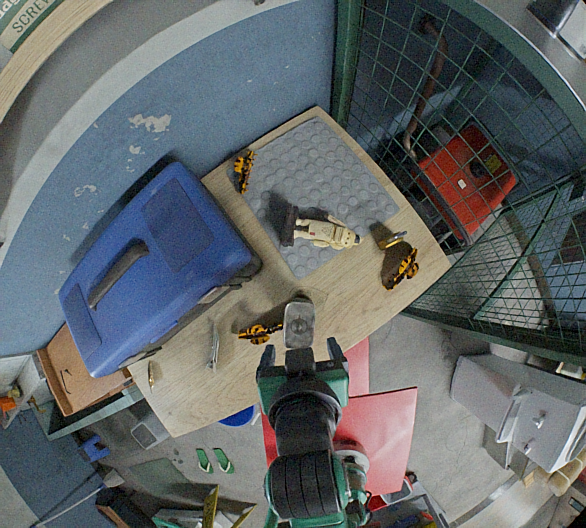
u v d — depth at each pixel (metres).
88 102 0.201
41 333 0.522
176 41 0.208
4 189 0.173
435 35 0.339
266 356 0.242
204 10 0.183
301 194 0.472
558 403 0.292
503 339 0.384
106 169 0.322
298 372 0.175
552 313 0.935
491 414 0.644
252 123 0.464
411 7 0.277
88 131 0.238
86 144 0.253
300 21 0.266
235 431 1.225
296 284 0.454
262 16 0.232
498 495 0.707
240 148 0.520
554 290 0.879
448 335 1.142
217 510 1.099
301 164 0.481
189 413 0.443
